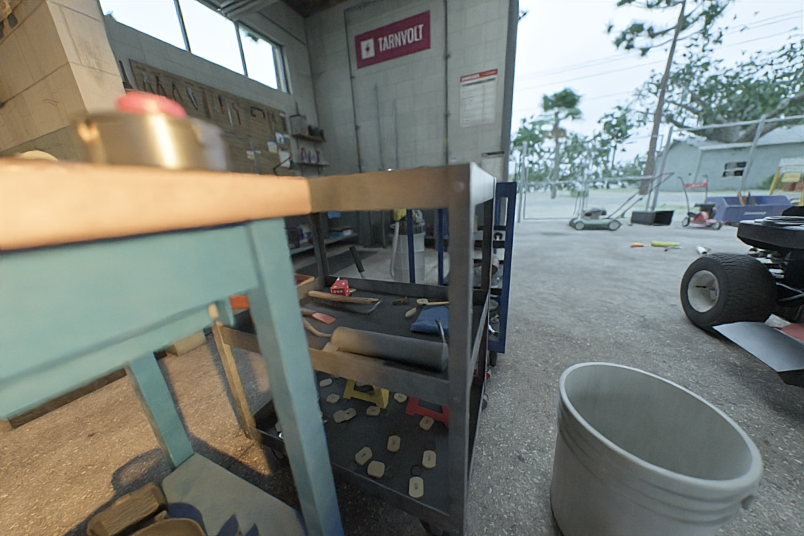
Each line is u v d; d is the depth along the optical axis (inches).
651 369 44.83
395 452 27.69
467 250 13.36
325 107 165.75
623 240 149.33
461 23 124.83
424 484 24.49
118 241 7.26
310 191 16.37
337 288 35.03
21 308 5.88
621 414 26.33
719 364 45.19
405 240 69.27
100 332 7.06
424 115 143.70
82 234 5.88
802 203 162.51
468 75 129.79
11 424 38.90
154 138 8.43
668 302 69.47
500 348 43.71
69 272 6.49
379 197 14.58
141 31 89.46
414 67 138.58
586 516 20.90
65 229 5.64
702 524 16.21
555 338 55.54
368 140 160.88
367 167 166.52
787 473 28.09
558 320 63.02
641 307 67.45
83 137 8.13
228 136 118.00
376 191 14.55
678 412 22.59
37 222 5.30
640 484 17.04
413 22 132.43
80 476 31.66
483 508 26.38
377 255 143.45
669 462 23.60
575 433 20.29
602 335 55.75
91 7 41.71
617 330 57.37
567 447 21.50
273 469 31.31
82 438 36.97
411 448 28.04
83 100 41.57
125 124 8.06
